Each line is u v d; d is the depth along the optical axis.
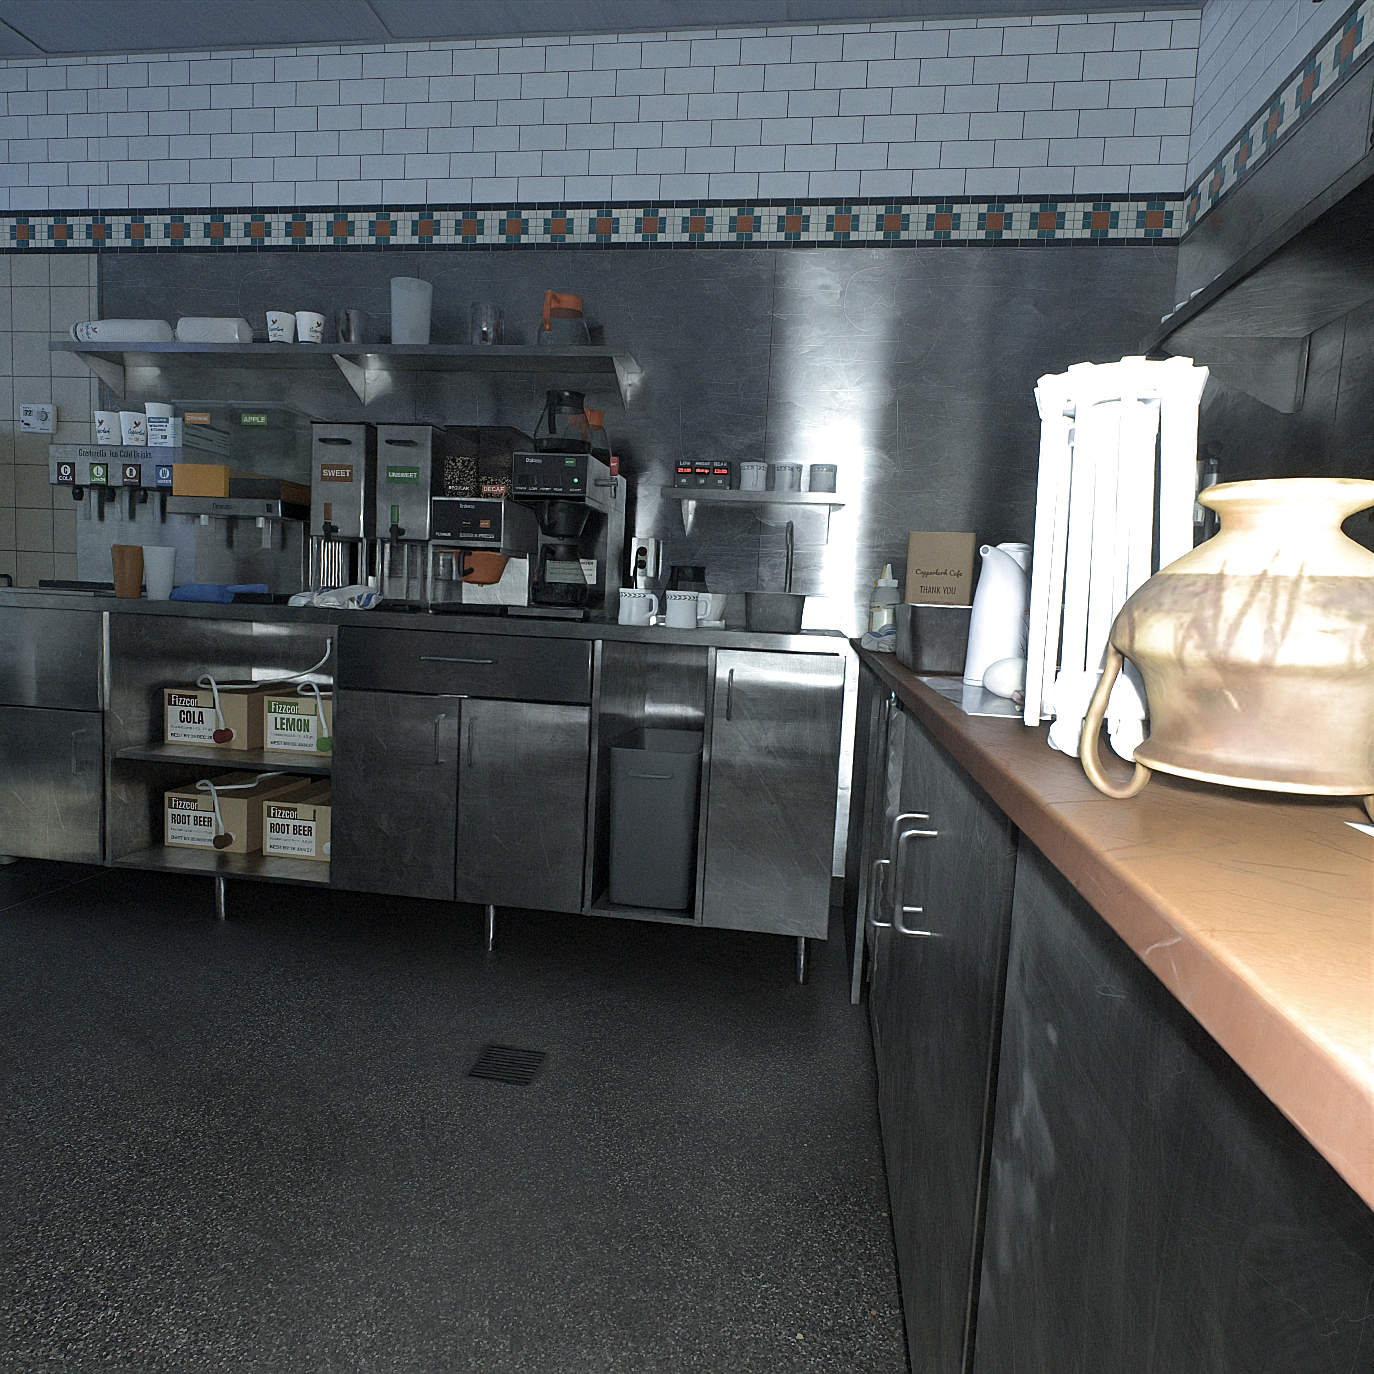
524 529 2.668
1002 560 1.031
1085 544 0.558
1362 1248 0.220
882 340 2.770
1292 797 0.471
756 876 2.245
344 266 3.005
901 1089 1.116
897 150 2.718
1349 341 1.732
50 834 2.537
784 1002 2.208
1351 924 0.269
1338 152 1.812
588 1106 1.715
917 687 1.051
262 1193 1.426
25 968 2.187
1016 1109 0.557
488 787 2.331
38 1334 1.143
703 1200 1.462
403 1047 1.901
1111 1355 0.378
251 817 2.674
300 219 3.014
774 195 2.781
